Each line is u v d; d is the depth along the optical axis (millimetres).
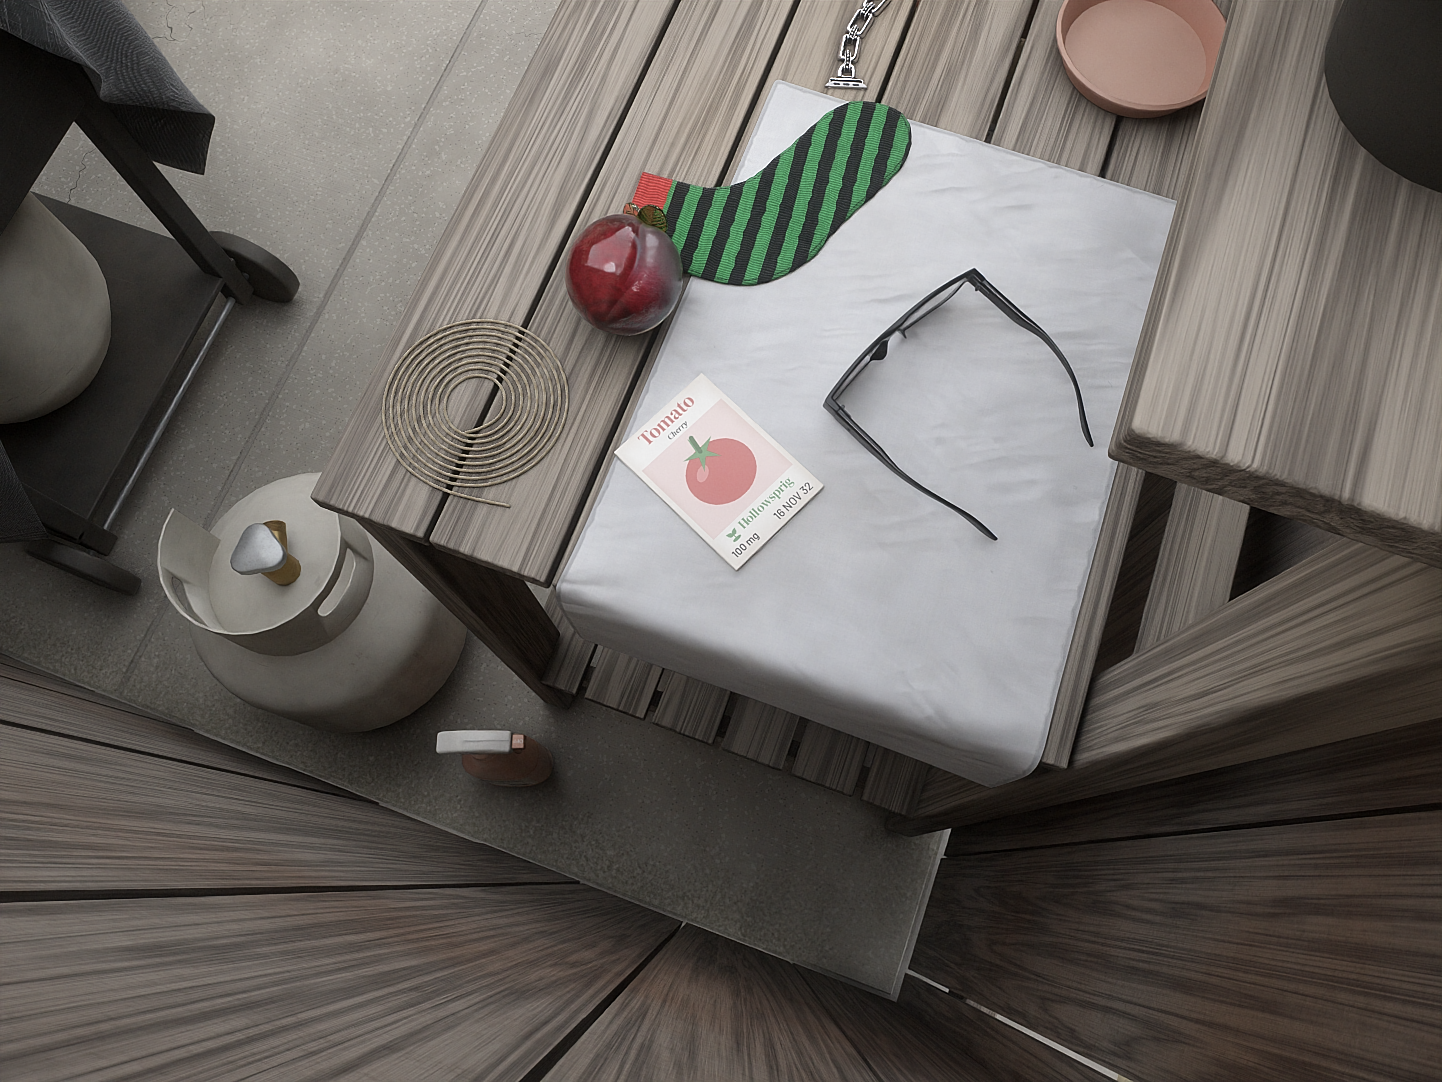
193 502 1634
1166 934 654
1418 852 438
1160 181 798
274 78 1857
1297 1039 477
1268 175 287
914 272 775
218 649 1258
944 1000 1153
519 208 791
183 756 974
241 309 1728
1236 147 289
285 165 1806
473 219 788
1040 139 808
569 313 766
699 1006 610
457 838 1377
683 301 768
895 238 783
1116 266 776
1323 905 494
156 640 1572
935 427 740
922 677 689
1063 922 855
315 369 1697
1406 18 251
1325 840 512
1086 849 862
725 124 812
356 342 1711
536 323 764
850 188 791
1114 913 752
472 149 1815
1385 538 270
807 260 775
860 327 762
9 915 276
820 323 763
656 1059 407
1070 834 916
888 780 1281
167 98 1227
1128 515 723
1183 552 663
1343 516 268
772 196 789
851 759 1288
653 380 750
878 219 787
